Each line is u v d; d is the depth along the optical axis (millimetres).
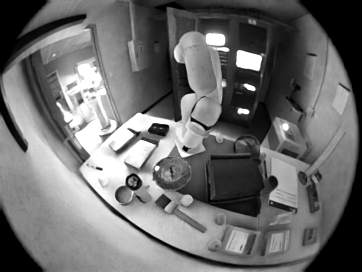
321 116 476
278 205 290
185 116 440
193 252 245
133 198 397
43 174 102
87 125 2560
